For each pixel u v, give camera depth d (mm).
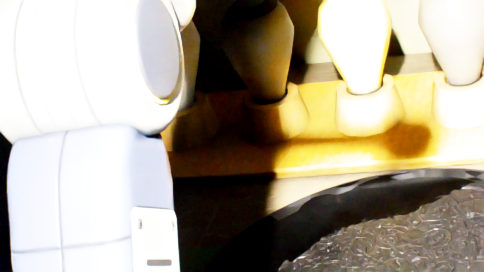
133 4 445
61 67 439
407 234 778
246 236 817
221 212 861
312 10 1035
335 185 844
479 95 867
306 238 802
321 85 990
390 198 821
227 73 1073
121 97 437
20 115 453
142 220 442
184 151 942
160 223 457
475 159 837
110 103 439
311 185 866
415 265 746
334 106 951
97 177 434
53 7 446
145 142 454
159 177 463
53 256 438
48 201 441
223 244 823
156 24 457
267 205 855
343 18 861
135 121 445
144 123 448
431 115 902
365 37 862
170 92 464
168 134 943
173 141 943
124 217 433
